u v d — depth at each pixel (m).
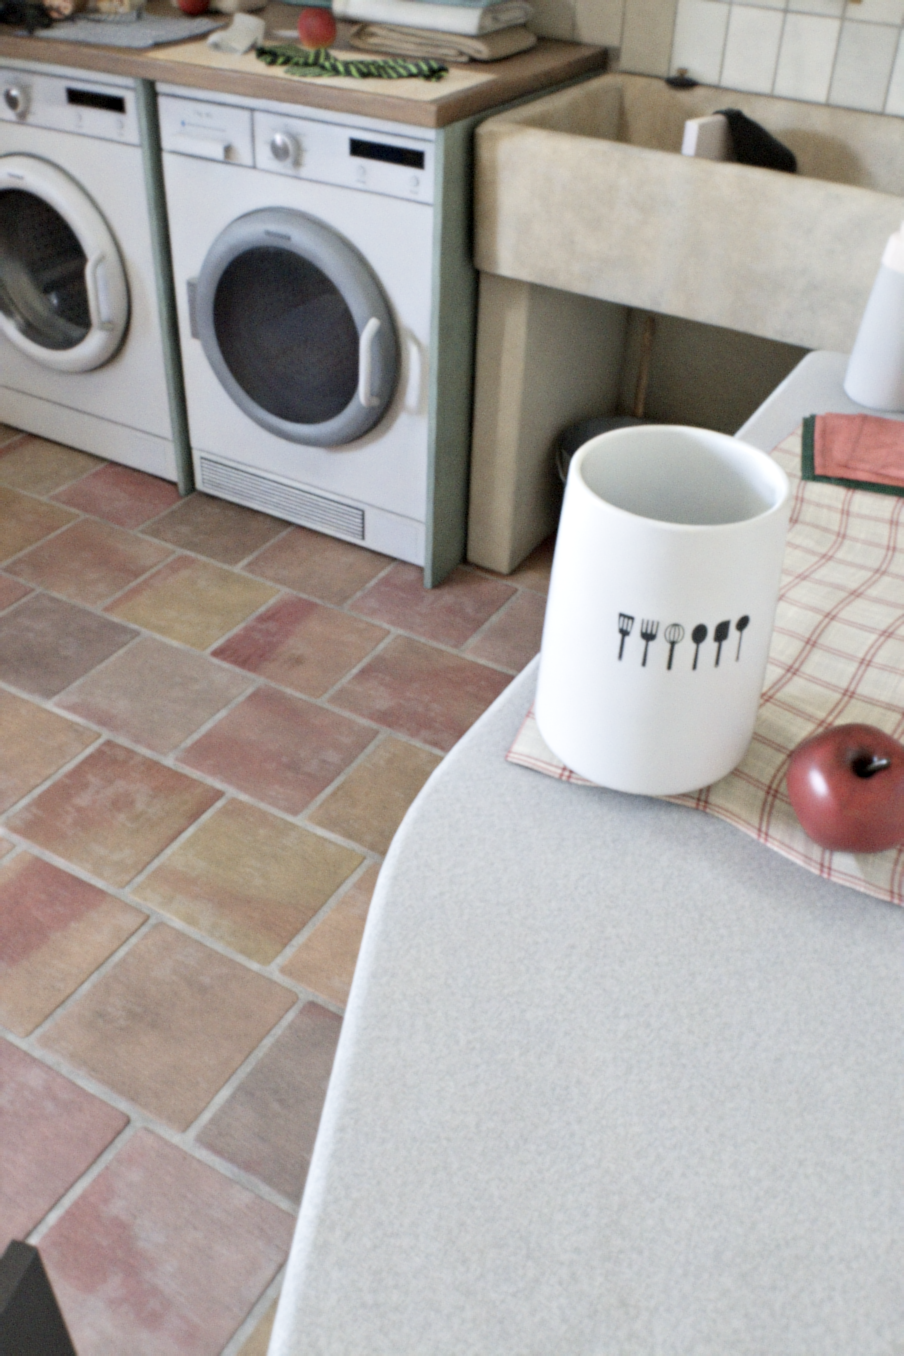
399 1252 0.447
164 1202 1.369
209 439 2.546
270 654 2.206
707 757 0.624
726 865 0.613
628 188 1.848
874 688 0.734
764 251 1.795
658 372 2.589
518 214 1.964
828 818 0.582
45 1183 1.380
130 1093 1.480
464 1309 0.431
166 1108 1.465
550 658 0.633
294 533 2.546
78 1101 1.467
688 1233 0.457
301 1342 0.420
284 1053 1.535
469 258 2.083
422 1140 0.485
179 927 1.694
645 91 2.245
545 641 0.640
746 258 1.814
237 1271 1.309
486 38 2.110
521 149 1.901
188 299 2.334
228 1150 1.425
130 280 2.425
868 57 2.065
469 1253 0.448
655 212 1.847
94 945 1.659
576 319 2.311
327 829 1.857
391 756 1.997
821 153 2.146
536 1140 0.486
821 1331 0.429
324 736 2.031
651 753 0.616
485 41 2.097
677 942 0.572
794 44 2.113
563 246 1.955
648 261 1.896
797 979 0.556
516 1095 0.503
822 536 0.875
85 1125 1.441
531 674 0.734
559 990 0.547
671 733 0.608
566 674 0.620
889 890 0.599
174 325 2.431
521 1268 0.444
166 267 2.354
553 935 0.572
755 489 0.619
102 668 2.154
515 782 0.656
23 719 2.035
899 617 0.796
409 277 2.094
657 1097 0.504
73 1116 1.450
